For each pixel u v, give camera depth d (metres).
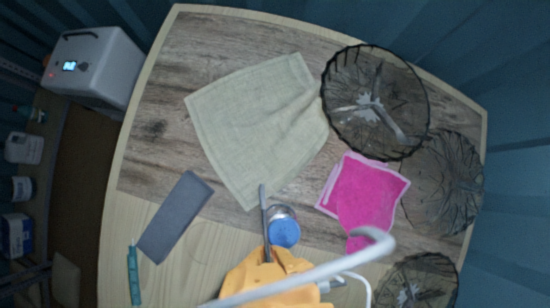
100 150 1.039
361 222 0.291
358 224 0.291
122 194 0.321
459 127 0.326
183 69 0.315
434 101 0.323
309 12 0.489
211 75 0.316
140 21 0.668
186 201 0.297
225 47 0.315
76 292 1.013
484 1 0.217
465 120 0.326
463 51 0.413
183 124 0.318
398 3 0.377
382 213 0.305
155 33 0.761
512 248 0.285
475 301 0.318
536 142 0.243
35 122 0.922
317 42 0.317
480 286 0.319
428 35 0.403
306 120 0.320
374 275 0.332
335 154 0.324
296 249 0.328
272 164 0.321
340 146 0.323
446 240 0.332
